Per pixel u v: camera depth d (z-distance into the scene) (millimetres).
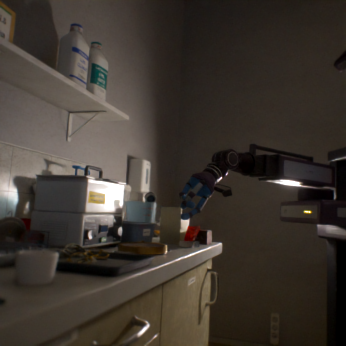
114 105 1875
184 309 1084
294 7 2751
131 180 2025
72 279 571
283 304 2506
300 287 2489
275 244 2572
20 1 1220
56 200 917
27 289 489
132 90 2081
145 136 2277
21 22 1226
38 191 937
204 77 2890
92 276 604
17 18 1208
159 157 2523
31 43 1275
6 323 350
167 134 2676
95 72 1375
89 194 919
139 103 2179
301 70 2675
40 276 519
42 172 1325
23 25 1236
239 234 2654
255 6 2842
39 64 1017
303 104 2640
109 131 1828
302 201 1410
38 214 927
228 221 2689
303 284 2485
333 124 2562
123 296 593
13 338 358
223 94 2826
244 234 2643
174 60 2804
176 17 2834
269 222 2603
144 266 727
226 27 2890
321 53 2649
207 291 1382
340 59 1392
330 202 1276
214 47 2898
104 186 994
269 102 2714
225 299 2623
